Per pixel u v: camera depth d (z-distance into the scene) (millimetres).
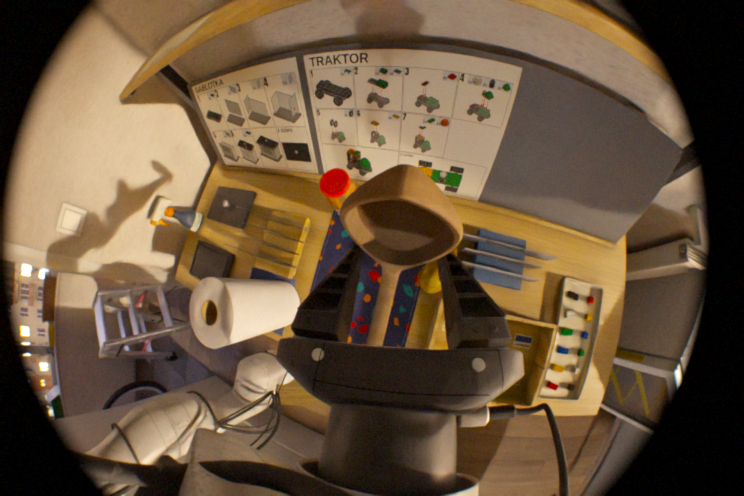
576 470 513
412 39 297
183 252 659
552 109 245
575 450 587
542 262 397
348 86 364
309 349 87
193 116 617
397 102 359
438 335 417
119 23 202
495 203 437
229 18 160
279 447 841
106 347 719
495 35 228
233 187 662
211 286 309
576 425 655
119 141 388
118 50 258
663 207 262
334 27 306
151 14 221
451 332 102
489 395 61
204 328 297
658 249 367
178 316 1510
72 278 917
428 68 292
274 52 385
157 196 573
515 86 252
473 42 259
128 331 1510
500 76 252
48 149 178
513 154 340
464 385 65
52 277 717
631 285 481
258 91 424
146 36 282
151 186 541
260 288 387
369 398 68
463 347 89
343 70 341
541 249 404
